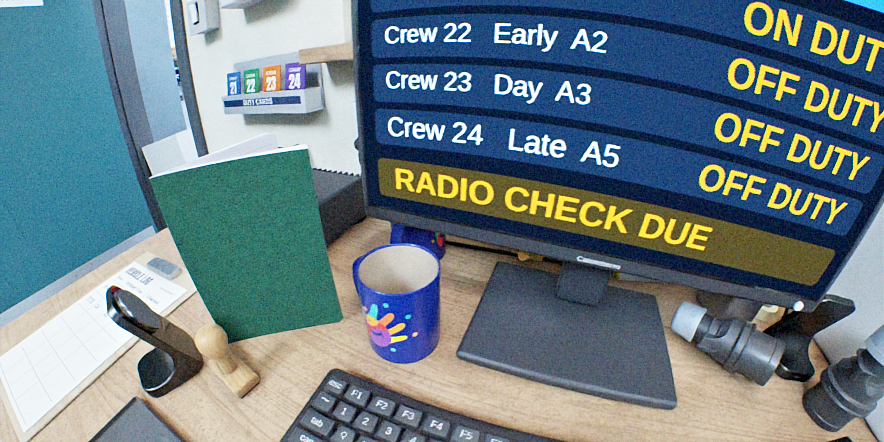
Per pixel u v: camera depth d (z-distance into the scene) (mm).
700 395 247
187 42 629
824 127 143
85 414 183
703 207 217
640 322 331
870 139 125
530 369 283
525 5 202
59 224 844
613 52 195
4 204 618
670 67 182
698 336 291
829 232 169
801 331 248
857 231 154
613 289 386
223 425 219
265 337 319
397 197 335
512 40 219
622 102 210
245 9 519
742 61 156
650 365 275
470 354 301
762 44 143
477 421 231
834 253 172
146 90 1436
